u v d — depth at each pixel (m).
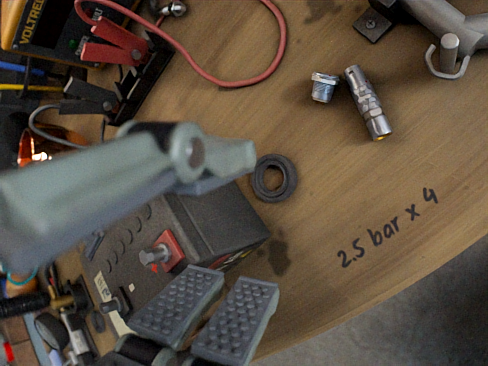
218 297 0.124
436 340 0.746
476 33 0.125
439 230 0.156
